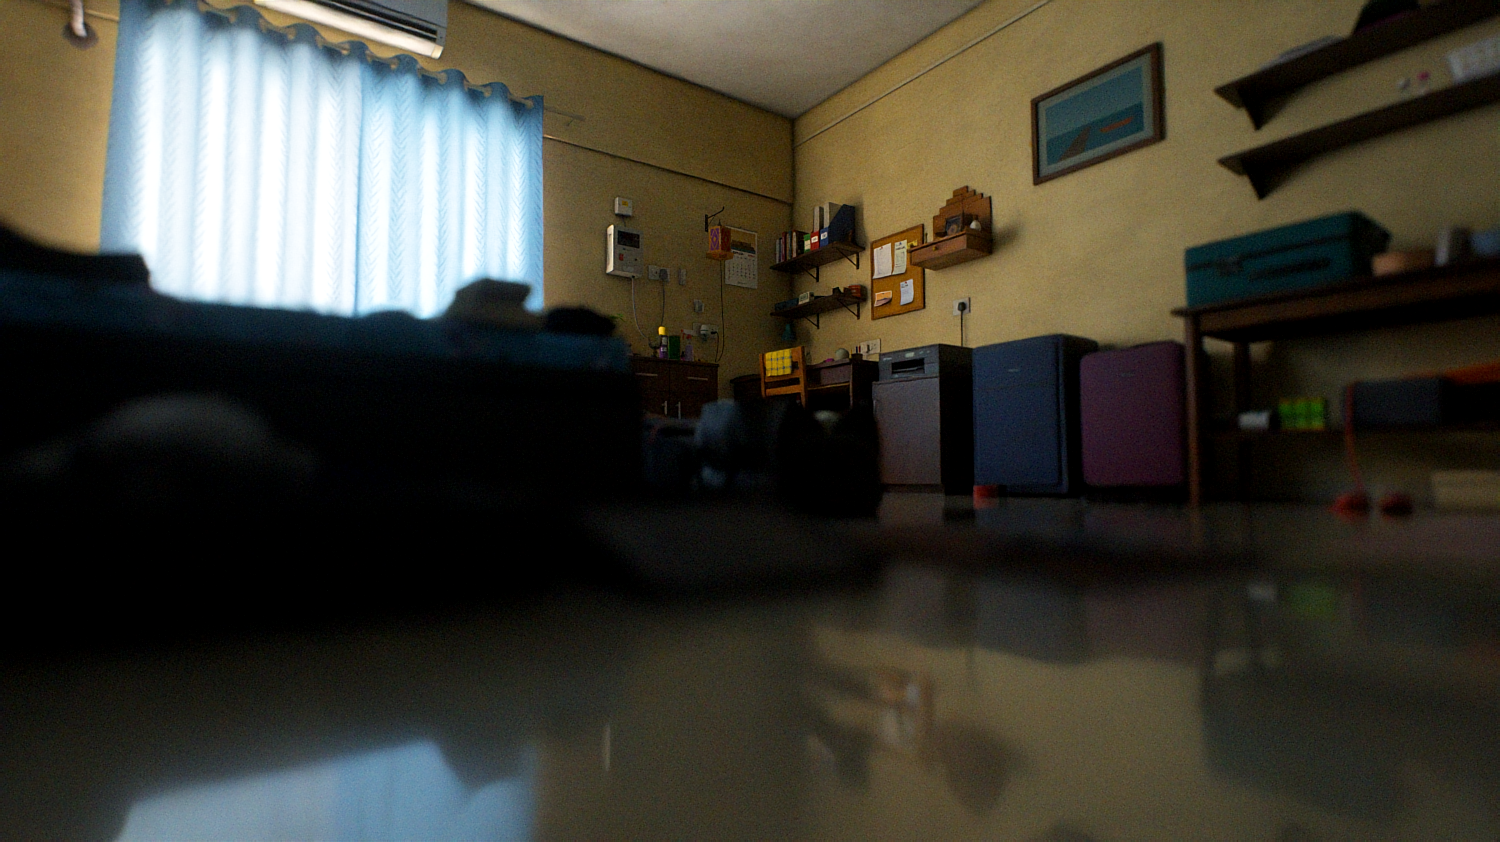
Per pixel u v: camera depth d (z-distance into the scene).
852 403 4.010
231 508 0.611
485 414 1.771
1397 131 2.584
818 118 5.201
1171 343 2.897
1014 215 3.857
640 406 2.021
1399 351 2.562
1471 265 2.011
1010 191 3.882
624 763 0.342
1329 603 0.730
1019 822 0.283
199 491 0.954
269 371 1.786
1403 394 2.189
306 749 0.360
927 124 4.368
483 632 0.617
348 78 3.578
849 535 1.381
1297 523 1.741
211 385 1.456
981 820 0.285
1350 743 0.362
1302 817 0.286
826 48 4.506
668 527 0.941
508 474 1.797
